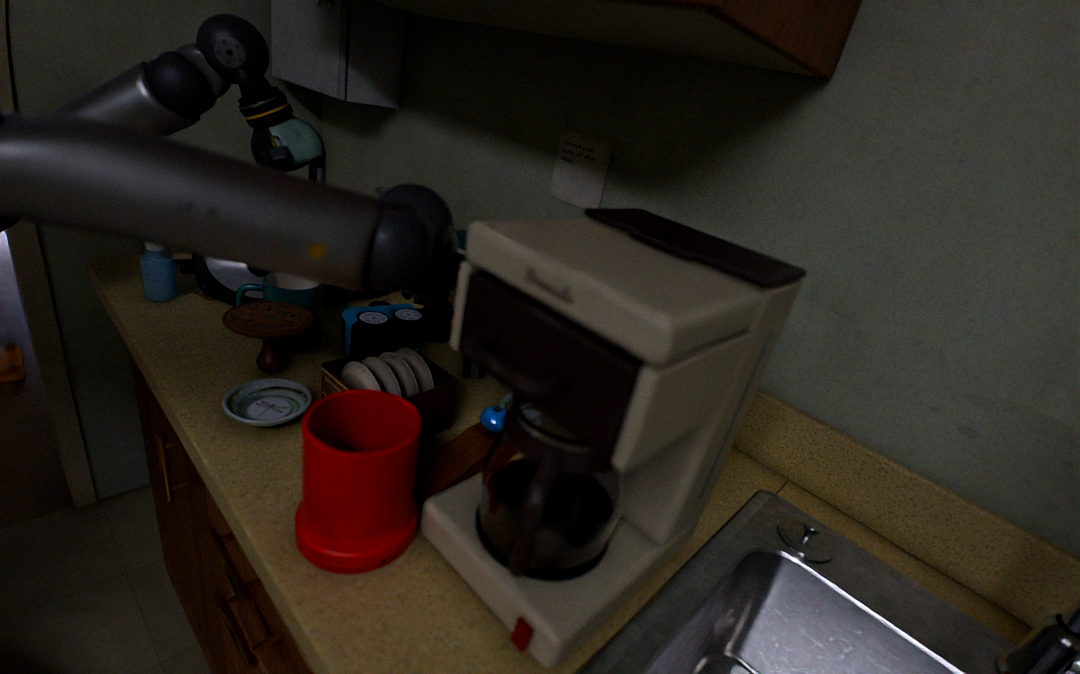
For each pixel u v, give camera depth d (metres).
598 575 0.466
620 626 0.481
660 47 0.721
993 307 0.572
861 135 0.625
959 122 0.562
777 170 0.697
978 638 0.552
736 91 0.714
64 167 0.293
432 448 0.649
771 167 0.702
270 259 0.372
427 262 0.440
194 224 0.336
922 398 0.634
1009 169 0.541
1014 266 0.553
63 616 1.210
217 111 1.317
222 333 0.780
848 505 0.697
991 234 0.561
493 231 0.385
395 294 1.037
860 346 0.670
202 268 0.865
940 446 0.630
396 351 0.688
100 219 0.314
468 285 0.403
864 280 0.652
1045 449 0.564
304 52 1.192
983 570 0.606
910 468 0.651
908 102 0.588
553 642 0.408
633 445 0.329
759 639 0.644
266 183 0.358
